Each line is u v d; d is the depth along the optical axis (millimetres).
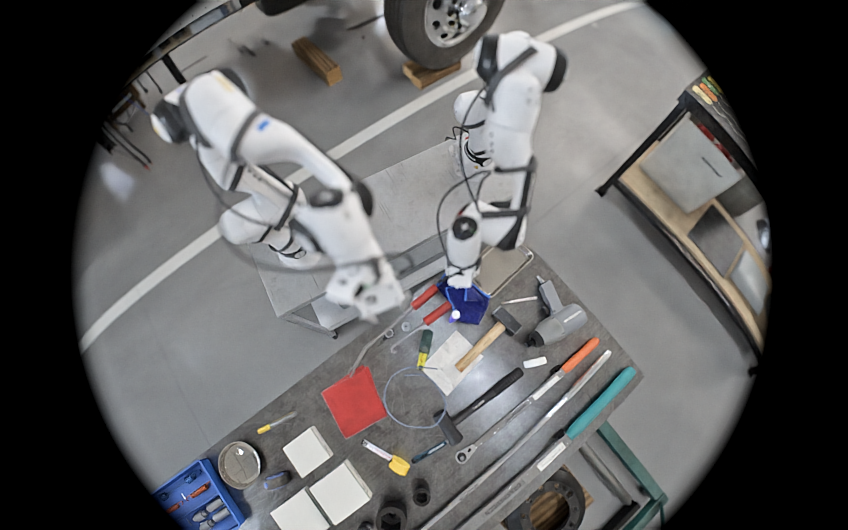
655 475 1616
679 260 2039
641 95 2524
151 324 1872
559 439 922
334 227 488
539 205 2152
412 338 1043
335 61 2583
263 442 936
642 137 2368
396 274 632
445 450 939
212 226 2089
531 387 998
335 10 2833
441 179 1282
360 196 598
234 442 897
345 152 2275
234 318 1895
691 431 1688
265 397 1756
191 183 2199
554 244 2064
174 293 1939
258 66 2581
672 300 1950
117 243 2049
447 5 1847
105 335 1837
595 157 2289
